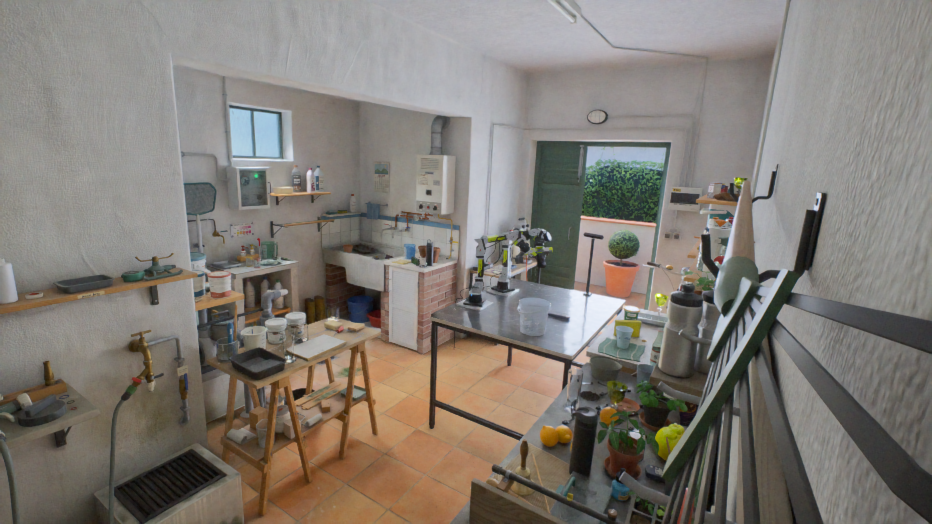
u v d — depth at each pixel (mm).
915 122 191
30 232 1656
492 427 2740
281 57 2408
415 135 4507
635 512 1184
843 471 200
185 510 1899
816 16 678
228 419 2398
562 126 4818
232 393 2382
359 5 2806
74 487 1892
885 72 247
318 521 2217
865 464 176
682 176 4254
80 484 1909
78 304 1810
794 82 895
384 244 4964
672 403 1593
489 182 4588
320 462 2645
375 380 3654
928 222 158
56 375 1785
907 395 151
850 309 108
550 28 3277
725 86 3954
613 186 7331
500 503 1078
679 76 4137
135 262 1961
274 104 4010
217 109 3590
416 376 3749
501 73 4463
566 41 3600
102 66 1763
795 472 94
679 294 974
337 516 2253
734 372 183
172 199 2053
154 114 1942
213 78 3530
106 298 1889
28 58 1584
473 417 2805
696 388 942
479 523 1127
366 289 5267
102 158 1807
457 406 3315
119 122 1838
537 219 5370
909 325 79
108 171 1830
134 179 1914
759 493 271
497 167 4683
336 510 2291
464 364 4009
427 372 3827
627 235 6129
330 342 2534
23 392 1662
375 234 5018
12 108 1567
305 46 2523
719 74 3965
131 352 2002
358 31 2834
